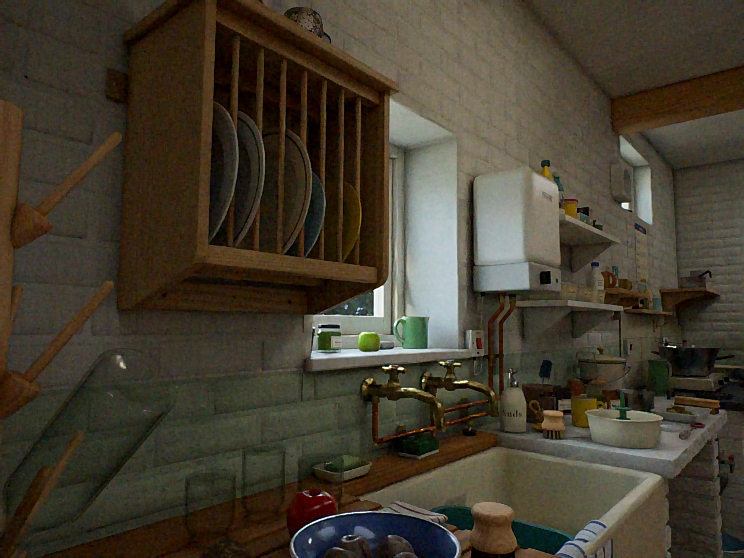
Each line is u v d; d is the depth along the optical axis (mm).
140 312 880
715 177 4326
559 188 2063
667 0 2186
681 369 3091
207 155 722
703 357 3043
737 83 2734
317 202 908
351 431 1265
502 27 2033
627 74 2829
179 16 779
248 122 802
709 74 2820
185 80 754
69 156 807
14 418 734
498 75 1980
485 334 1806
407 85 1515
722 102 2773
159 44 814
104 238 842
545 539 1129
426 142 1792
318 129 1157
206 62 729
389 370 1244
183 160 742
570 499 1428
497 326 1872
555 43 2473
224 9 770
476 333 1693
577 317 2437
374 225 1031
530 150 2183
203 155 718
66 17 813
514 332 1982
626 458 1384
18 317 745
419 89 1562
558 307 1947
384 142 1031
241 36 799
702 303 4325
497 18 1996
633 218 3415
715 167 4333
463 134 1751
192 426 943
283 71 864
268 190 930
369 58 1387
